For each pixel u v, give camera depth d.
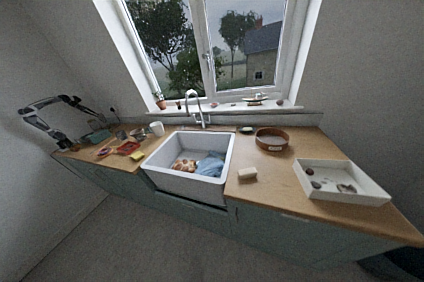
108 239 1.132
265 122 0.847
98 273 0.938
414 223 0.789
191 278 0.833
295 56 0.726
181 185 0.665
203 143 0.998
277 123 0.823
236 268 0.837
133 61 1.038
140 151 0.853
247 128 0.822
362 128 0.702
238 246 0.934
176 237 1.054
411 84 0.538
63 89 1.188
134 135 0.922
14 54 0.937
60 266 1.018
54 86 1.133
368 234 0.329
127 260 0.976
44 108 1.081
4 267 0.923
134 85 1.080
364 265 0.729
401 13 0.442
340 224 0.343
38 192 1.064
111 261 0.988
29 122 0.927
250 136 0.780
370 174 0.856
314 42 0.558
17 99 0.955
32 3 0.918
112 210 1.385
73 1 0.808
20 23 0.957
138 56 1.067
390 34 0.477
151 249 1.011
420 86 0.533
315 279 0.742
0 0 0.879
